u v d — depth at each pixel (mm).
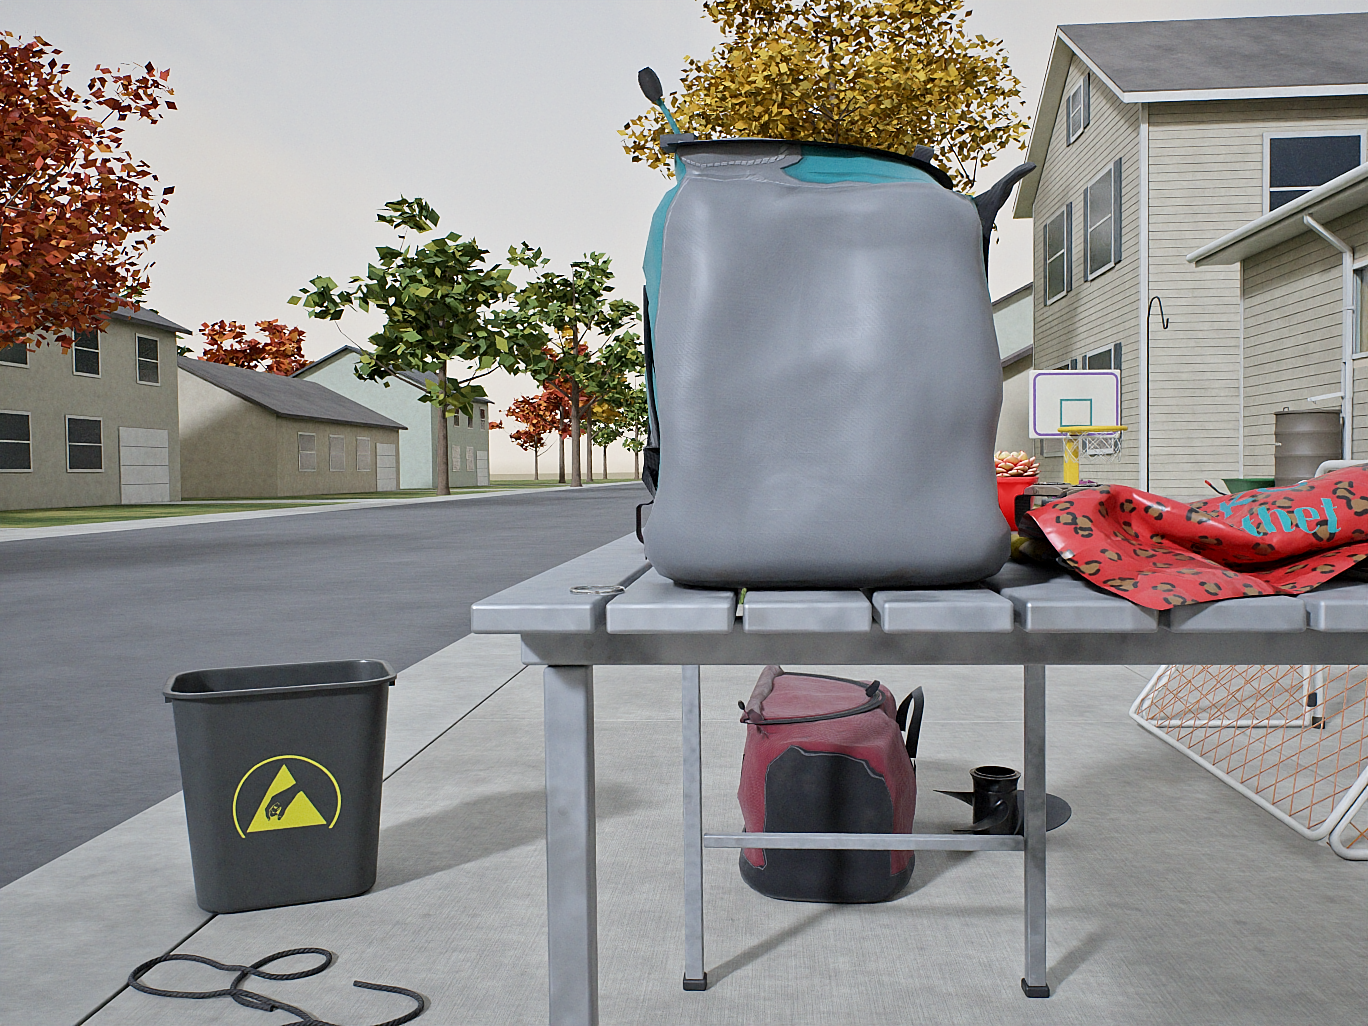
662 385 609
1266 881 2010
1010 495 1165
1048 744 3022
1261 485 11842
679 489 606
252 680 2114
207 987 1646
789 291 607
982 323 593
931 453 595
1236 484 12190
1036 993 1577
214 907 1907
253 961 1732
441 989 1630
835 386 598
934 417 590
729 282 602
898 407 586
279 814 1923
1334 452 10936
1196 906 1900
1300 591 579
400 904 1954
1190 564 585
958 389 590
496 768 2849
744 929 1829
